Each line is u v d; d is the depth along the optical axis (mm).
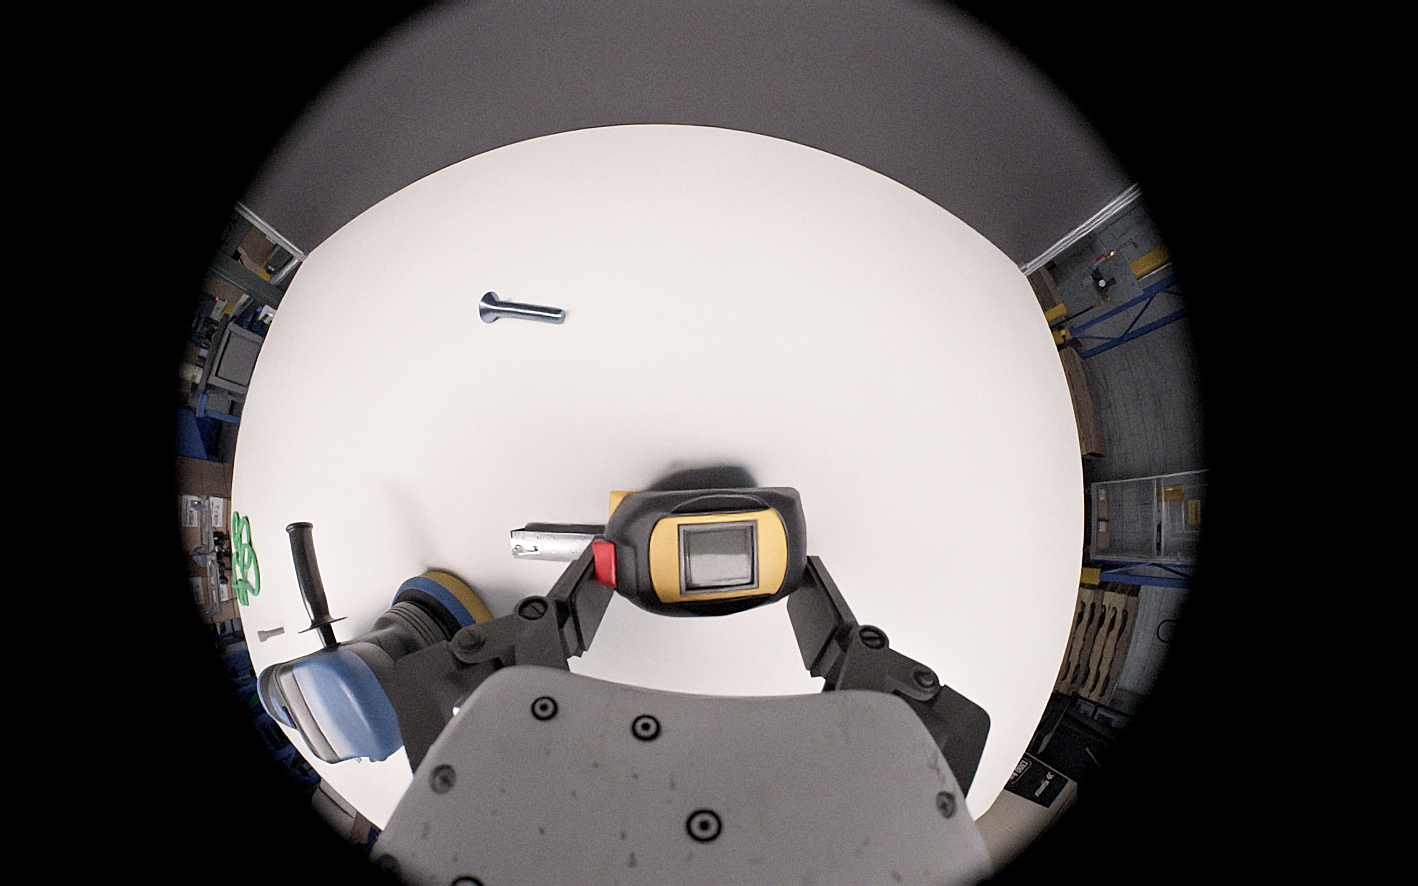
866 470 158
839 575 147
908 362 175
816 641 74
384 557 125
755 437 157
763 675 134
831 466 157
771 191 200
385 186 173
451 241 173
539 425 150
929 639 141
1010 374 192
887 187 233
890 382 170
